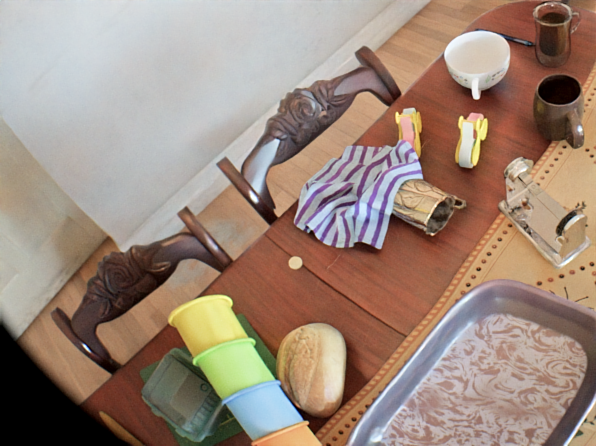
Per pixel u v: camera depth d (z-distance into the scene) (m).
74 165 1.161
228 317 0.494
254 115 1.791
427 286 0.637
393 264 0.673
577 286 0.601
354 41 2.156
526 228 0.690
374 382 0.509
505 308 0.576
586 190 0.736
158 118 1.427
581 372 0.482
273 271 0.670
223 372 0.419
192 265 1.406
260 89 1.791
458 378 0.501
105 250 1.426
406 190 0.708
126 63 1.295
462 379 0.500
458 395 0.480
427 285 0.638
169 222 1.487
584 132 0.832
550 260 0.639
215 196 1.661
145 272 0.606
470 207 0.745
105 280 0.552
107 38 1.224
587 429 0.413
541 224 0.691
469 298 0.570
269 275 0.663
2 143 1.070
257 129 1.798
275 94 1.861
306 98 0.864
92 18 1.169
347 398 0.489
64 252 1.274
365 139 0.888
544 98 0.853
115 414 0.402
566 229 0.587
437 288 0.632
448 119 0.905
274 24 1.781
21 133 0.990
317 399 0.444
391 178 0.721
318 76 2.021
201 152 1.604
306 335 0.516
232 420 0.441
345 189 0.771
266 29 1.755
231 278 0.657
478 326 0.565
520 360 0.513
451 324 0.552
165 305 1.257
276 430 0.375
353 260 0.683
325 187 0.766
